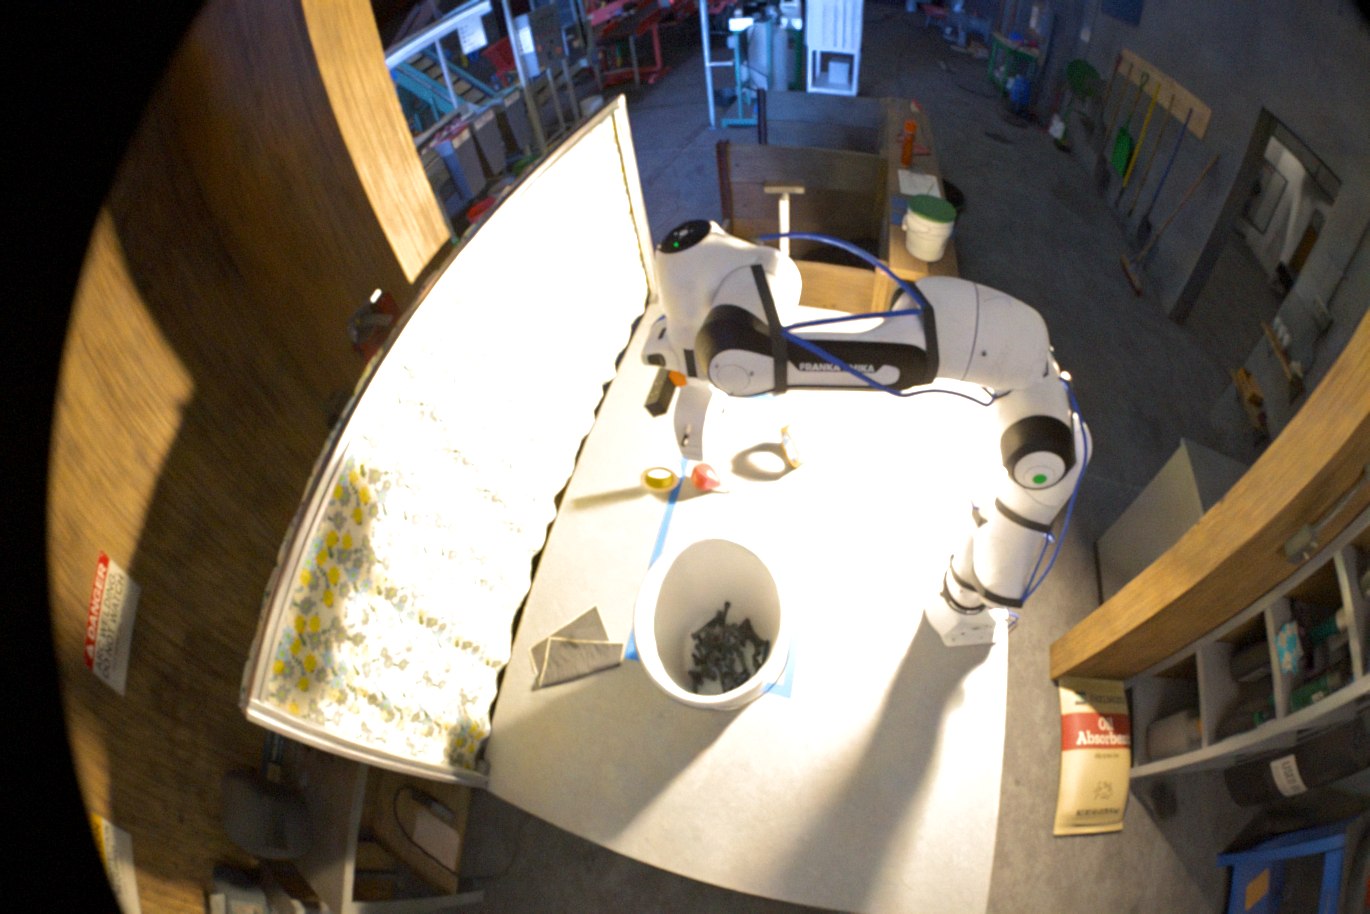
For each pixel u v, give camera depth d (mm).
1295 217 2906
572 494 1297
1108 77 3080
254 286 590
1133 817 1455
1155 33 1961
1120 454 2252
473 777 892
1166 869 1316
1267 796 1148
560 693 1056
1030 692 1739
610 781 971
